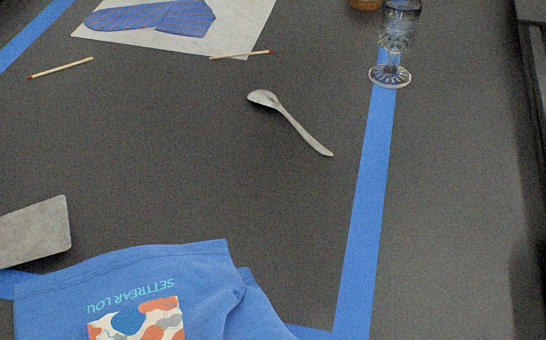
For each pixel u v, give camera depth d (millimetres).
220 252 622
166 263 592
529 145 772
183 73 872
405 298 592
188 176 712
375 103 830
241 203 682
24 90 831
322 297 590
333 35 964
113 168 719
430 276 613
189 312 550
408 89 858
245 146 756
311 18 1003
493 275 616
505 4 1059
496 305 589
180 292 565
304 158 742
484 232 659
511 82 878
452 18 1016
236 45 932
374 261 625
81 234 642
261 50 924
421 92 853
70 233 642
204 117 797
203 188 698
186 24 969
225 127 783
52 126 775
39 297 574
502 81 879
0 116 787
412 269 619
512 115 819
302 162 736
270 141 764
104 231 646
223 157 739
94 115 794
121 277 584
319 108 819
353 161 740
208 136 768
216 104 819
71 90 834
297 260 623
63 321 558
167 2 1024
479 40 964
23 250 606
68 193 686
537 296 598
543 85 802
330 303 585
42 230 622
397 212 678
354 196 695
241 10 1015
